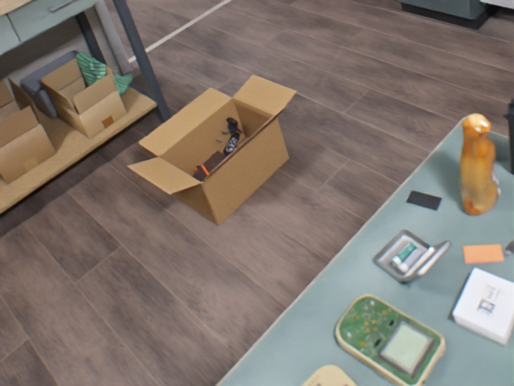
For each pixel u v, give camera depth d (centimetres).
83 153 245.9
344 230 200.7
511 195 105.5
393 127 239.8
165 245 211.4
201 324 181.5
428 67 269.5
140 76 315.5
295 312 94.6
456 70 263.3
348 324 89.0
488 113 235.3
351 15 324.5
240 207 219.7
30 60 284.4
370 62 282.4
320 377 84.1
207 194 207.0
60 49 293.8
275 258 196.8
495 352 83.0
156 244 212.7
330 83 274.6
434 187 110.7
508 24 285.7
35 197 248.7
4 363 184.1
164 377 169.4
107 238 220.2
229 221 214.9
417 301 91.9
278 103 232.0
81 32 299.8
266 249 200.7
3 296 206.9
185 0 386.0
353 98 261.4
